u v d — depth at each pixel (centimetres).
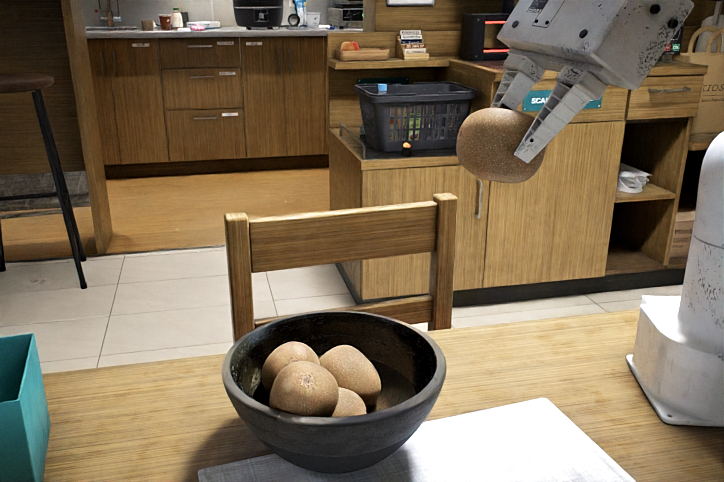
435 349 63.2
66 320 258.5
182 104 440.7
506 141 50.2
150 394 72.8
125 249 328.3
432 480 59.9
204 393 72.9
